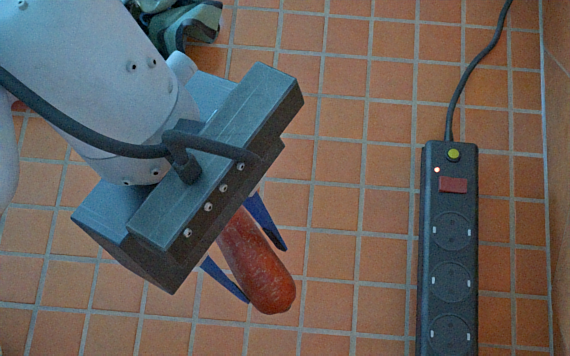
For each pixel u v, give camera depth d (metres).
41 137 0.882
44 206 0.854
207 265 0.576
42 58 0.404
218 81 0.539
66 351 0.798
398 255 0.839
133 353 0.799
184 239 0.434
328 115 0.897
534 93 0.912
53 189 0.860
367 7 0.950
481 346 0.807
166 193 0.439
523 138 0.891
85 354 0.797
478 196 0.827
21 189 0.859
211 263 0.579
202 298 0.819
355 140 0.887
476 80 0.916
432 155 0.837
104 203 0.512
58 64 0.409
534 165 0.879
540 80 0.918
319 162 0.876
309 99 0.904
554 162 0.851
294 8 0.948
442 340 0.766
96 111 0.437
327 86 0.910
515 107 0.905
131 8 0.898
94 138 0.394
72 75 0.416
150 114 0.457
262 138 0.457
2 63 0.408
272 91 0.459
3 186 0.396
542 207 0.861
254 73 0.468
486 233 0.850
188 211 0.431
